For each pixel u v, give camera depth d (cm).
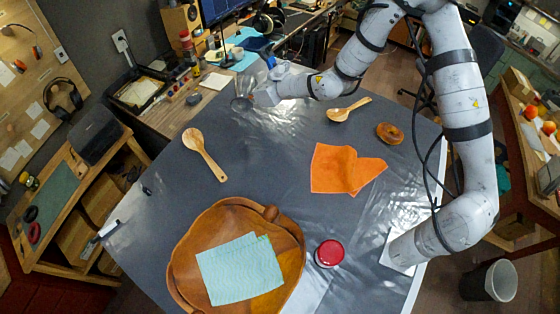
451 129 29.4
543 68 140.4
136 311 103.5
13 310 40.4
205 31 113.9
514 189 73.4
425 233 39.3
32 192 66.4
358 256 56.2
